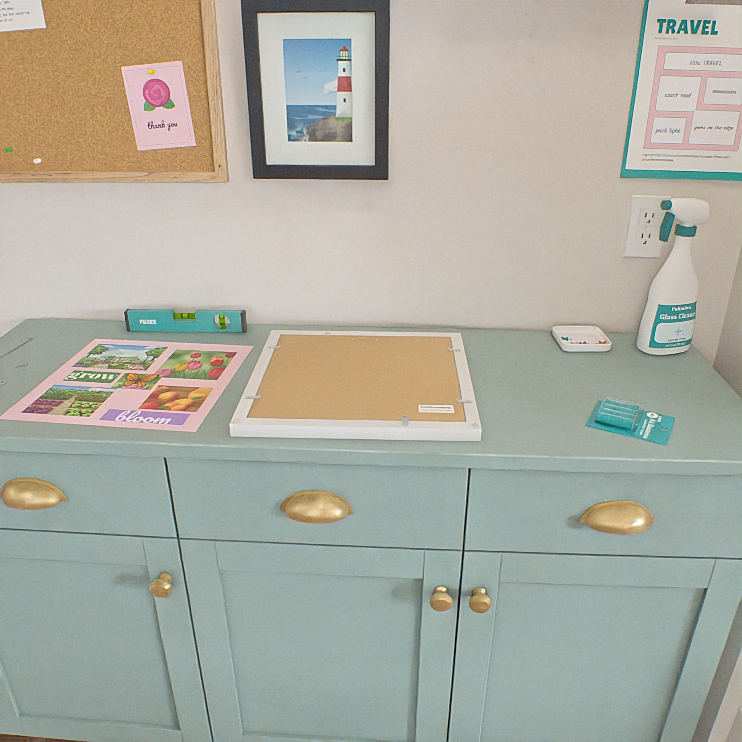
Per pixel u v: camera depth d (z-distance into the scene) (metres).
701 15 1.054
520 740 1.170
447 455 0.899
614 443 0.919
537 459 0.893
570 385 1.079
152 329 1.280
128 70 1.136
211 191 1.232
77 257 1.302
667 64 1.089
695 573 0.977
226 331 1.278
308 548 0.998
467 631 1.052
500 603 1.033
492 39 1.095
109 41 1.117
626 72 1.104
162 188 1.235
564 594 1.018
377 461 0.909
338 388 1.024
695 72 1.091
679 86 1.102
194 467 0.947
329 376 1.061
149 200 1.246
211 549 1.010
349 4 1.060
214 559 1.018
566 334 1.262
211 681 1.138
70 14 1.102
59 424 0.962
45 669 1.166
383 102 1.126
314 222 1.246
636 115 1.126
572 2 1.064
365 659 1.103
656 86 1.105
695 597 1.007
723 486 0.909
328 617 1.067
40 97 1.163
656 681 1.089
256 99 1.135
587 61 1.101
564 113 1.138
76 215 1.266
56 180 1.220
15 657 1.158
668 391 1.060
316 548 0.997
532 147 1.166
